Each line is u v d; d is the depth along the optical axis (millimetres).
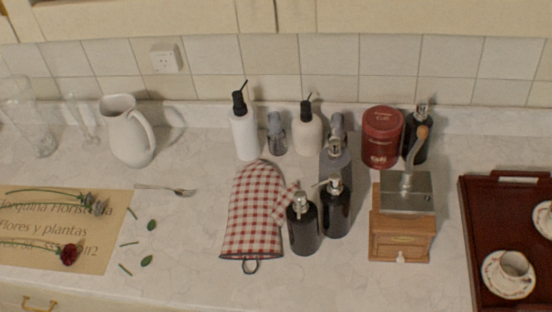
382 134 1090
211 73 1251
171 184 1222
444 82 1160
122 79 1310
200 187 1205
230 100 1312
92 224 1152
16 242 1132
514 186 1084
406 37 1084
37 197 1236
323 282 982
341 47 1133
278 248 1034
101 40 1217
